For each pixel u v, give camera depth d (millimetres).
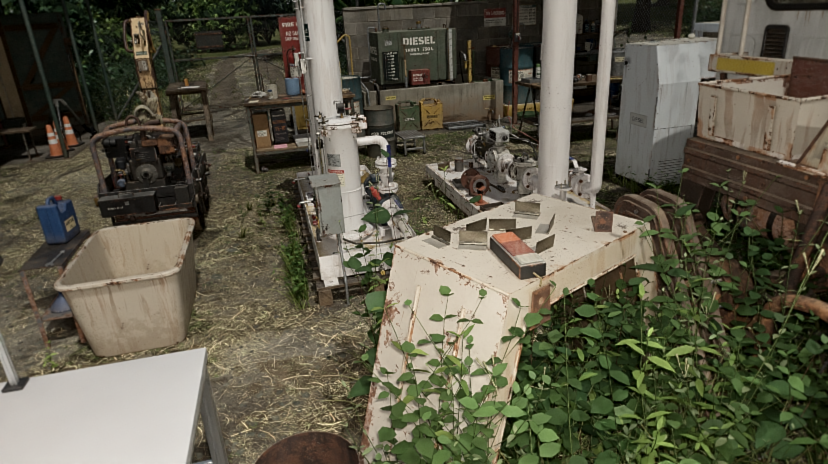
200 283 4050
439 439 1473
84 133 9894
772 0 3314
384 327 2057
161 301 3145
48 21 10019
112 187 4821
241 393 2842
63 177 7098
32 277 4283
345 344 3214
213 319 3555
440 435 1478
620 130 5696
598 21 10370
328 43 4047
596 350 1671
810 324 2563
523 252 1753
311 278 4037
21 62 10041
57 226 3421
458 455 1566
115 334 3158
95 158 4389
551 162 4193
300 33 4689
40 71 7611
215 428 2027
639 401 1992
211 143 8593
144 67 5260
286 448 1964
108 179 4742
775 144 2457
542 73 4033
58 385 1799
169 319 3208
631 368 1985
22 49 9988
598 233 2010
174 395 1722
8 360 1763
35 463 1482
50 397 1743
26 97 10236
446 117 9001
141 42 5288
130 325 3158
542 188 4311
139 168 4579
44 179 7051
